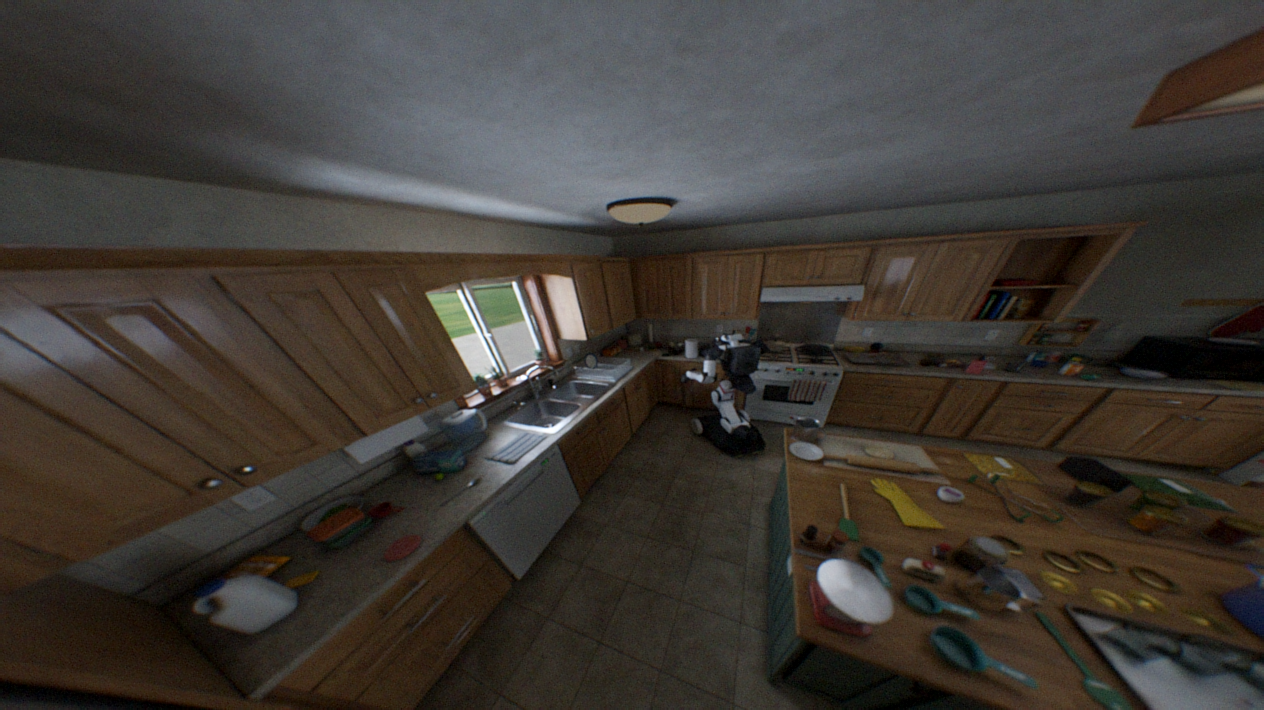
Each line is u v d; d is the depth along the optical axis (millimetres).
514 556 1454
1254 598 685
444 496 1255
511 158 797
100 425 618
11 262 528
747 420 2823
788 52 447
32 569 586
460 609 1222
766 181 1187
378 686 960
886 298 2276
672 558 1680
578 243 2521
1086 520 980
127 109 492
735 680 1177
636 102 560
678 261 2643
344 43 382
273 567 962
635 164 900
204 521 937
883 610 652
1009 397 2163
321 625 806
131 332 635
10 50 363
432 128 612
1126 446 2099
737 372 2178
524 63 438
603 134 686
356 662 891
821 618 743
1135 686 599
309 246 1068
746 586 1514
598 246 2813
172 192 814
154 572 868
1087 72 547
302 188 943
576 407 2066
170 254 659
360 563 978
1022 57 492
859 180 1259
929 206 2109
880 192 1538
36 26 334
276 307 817
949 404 2336
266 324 805
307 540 1078
